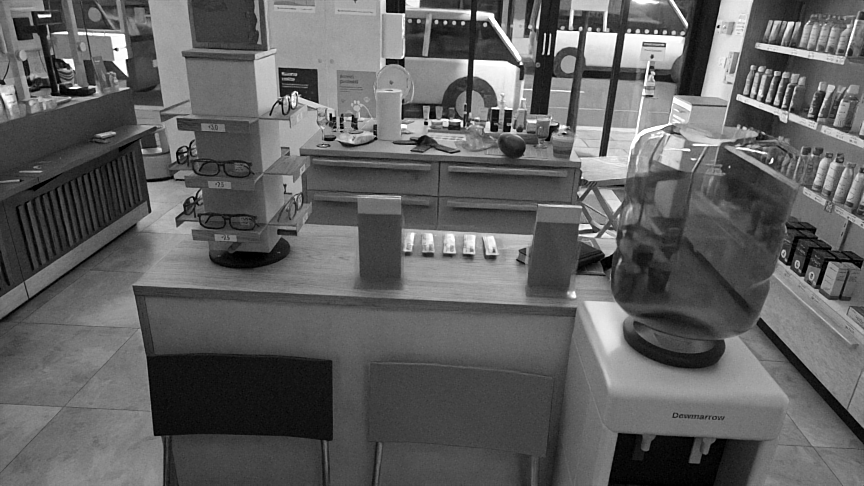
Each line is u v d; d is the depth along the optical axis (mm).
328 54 4621
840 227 3113
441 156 2685
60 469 2055
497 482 1519
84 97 3442
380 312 1330
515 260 1524
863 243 2935
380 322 1340
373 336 1355
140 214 4016
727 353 1104
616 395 995
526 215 2797
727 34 4496
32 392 2426
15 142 2837
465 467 1502
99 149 3204
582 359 1202
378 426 1376
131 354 2700
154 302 1336
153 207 4456
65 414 2313
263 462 1515
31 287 2995
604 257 1558
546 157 2708
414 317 1332
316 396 1358
